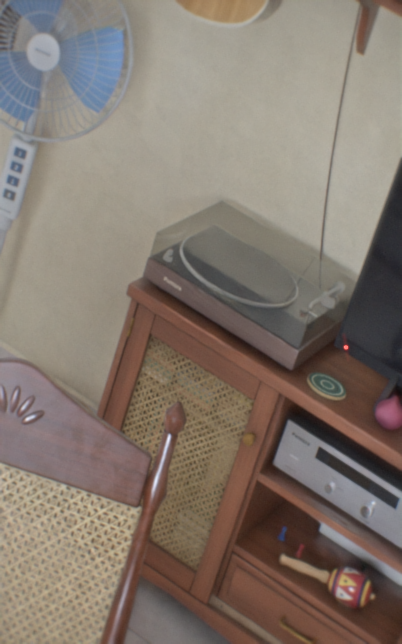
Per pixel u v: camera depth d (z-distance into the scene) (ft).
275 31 13.769
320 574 13.203
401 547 12.849
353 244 13.865
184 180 14.447
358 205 13.770
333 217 13.893
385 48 13.375
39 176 15.103
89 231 14.990
